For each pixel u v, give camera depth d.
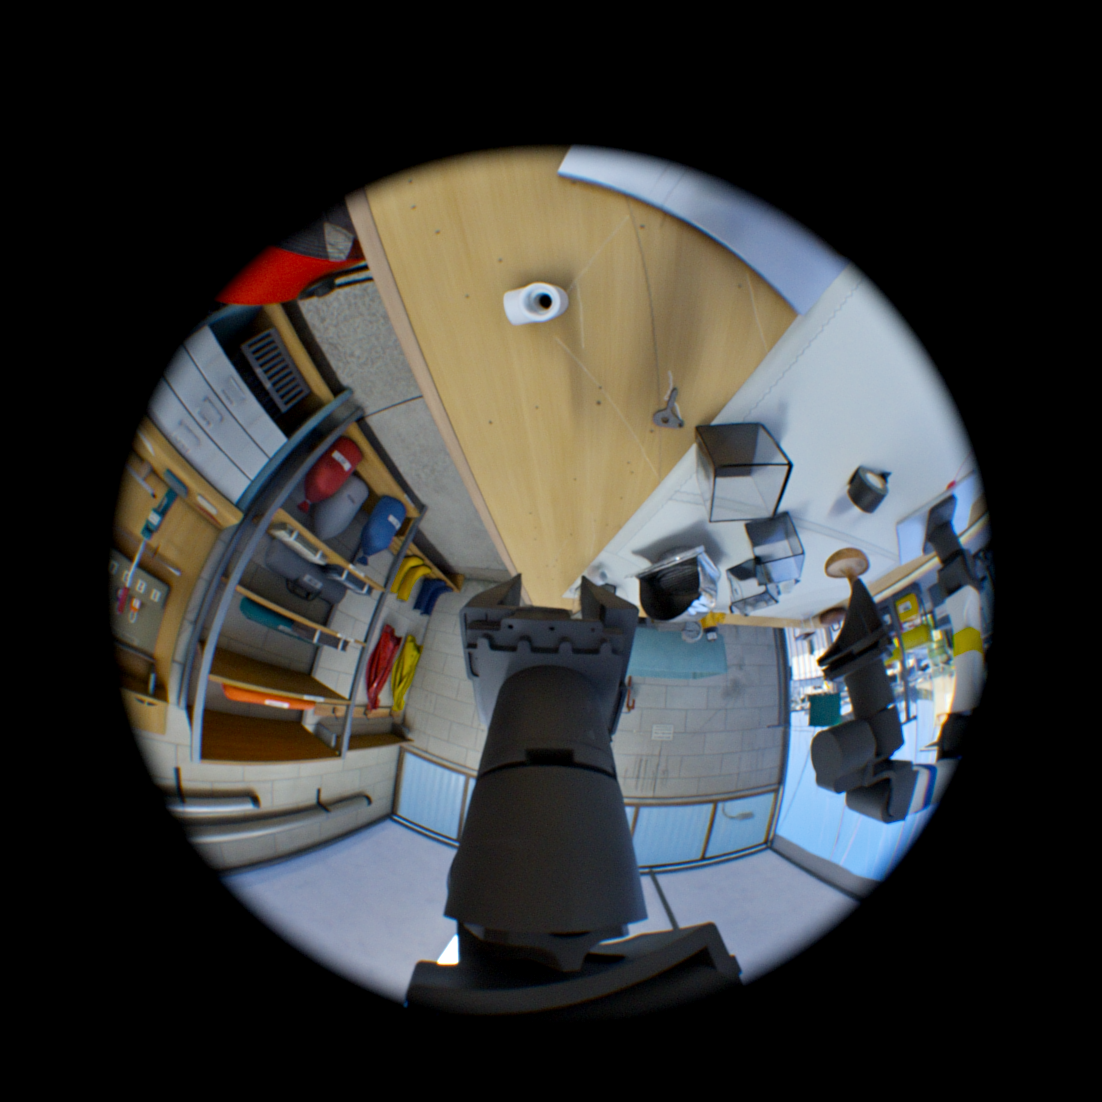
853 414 0.090
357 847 0.909
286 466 0.782
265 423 0.387
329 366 0.574
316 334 0.399
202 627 0.403
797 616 0.532
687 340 0.120
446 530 1.870
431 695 2.185
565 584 0.601
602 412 0.208
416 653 2.116
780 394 0.124
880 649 0.099
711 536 0.341
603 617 0.136
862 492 0.131
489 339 0.146
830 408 0.103
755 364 0.113
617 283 0.090
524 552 0.493
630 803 1.587
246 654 0.659
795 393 0.115
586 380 0.179
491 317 0.126
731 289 0.064
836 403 0.095
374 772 1.549
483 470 0.306
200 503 0.282
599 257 0.072
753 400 0.144
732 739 1.664
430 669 2.309
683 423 0.193
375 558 1.720
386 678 1.734
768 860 0.791
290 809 0.626
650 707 1.945
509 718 0.085
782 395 0.124
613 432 0.227
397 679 1.946
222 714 0.418
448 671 2.286
